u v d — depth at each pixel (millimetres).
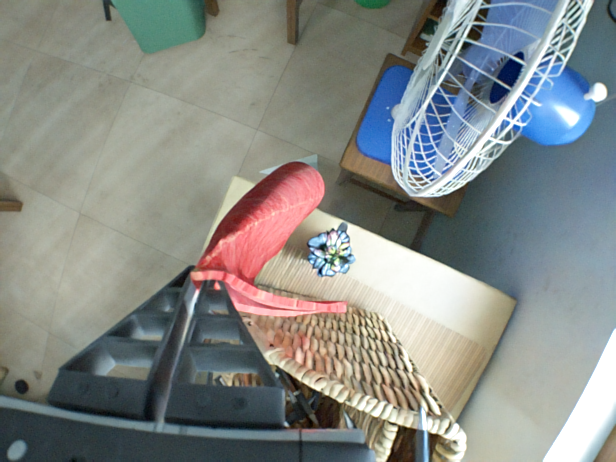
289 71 1240
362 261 545
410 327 552
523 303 558
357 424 341
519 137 790
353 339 397
